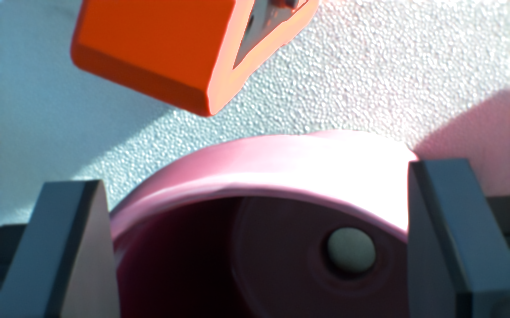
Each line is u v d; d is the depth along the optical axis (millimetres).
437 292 123
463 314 111
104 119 460
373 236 435
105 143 463
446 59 421
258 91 442
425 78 425
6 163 476
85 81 457
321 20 428
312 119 440
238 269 451
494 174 429
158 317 408
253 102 443
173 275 415
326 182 312
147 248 379
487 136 426
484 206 128
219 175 318
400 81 428
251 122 446
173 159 458
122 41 300
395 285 439
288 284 449
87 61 305
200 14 293
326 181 312
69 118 463
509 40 414
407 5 419
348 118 436
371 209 308
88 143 464
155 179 339
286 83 438
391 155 396
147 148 459
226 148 340
